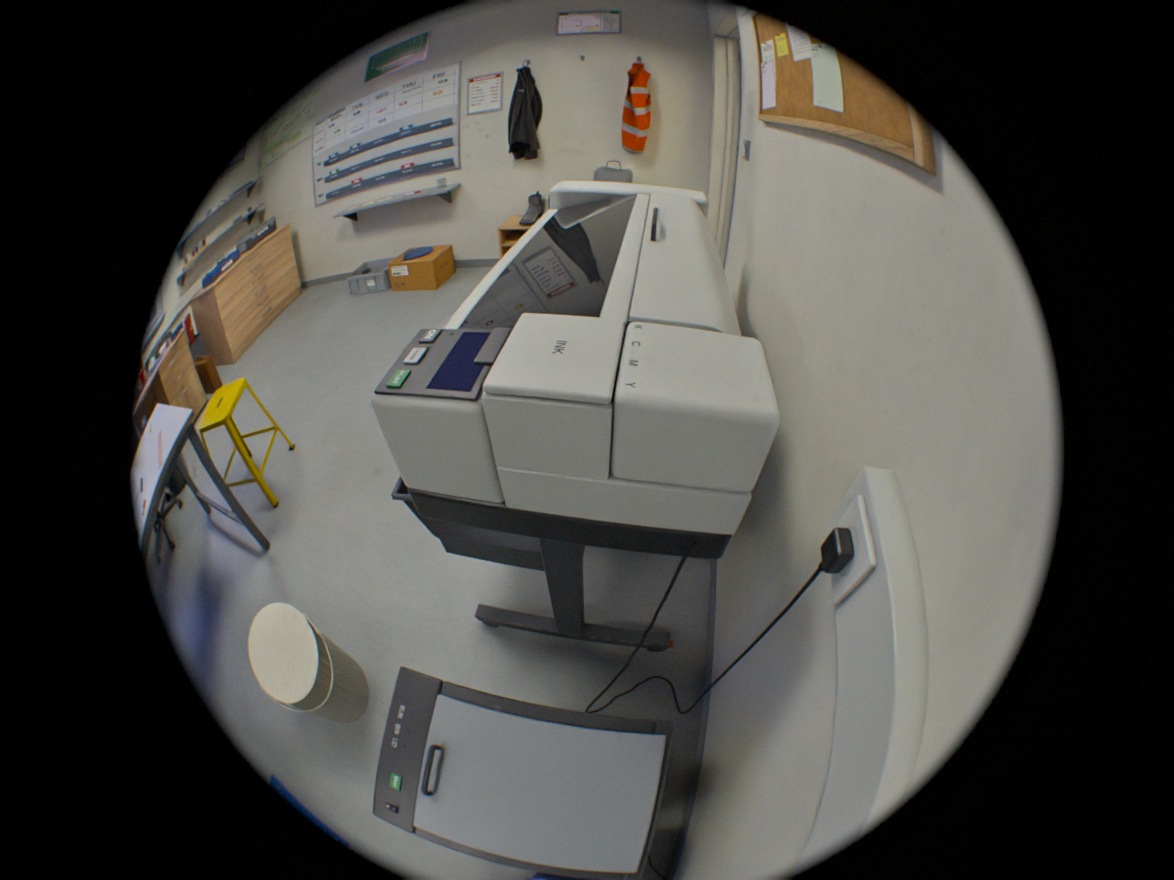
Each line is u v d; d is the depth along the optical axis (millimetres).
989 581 171
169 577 967
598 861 351
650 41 1415
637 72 1595
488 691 1045
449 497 567
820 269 607
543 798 445
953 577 230
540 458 474
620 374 428
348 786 695
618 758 501
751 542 934
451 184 2398
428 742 494
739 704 733
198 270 1696
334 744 806
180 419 737
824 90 343
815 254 623
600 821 416
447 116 1955
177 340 1355
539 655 1136
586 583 1303
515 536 1020
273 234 2231
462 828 379
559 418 427
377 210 2545
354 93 1569
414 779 446
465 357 484
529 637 1174
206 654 809
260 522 1358
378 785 416
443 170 2300
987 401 205
